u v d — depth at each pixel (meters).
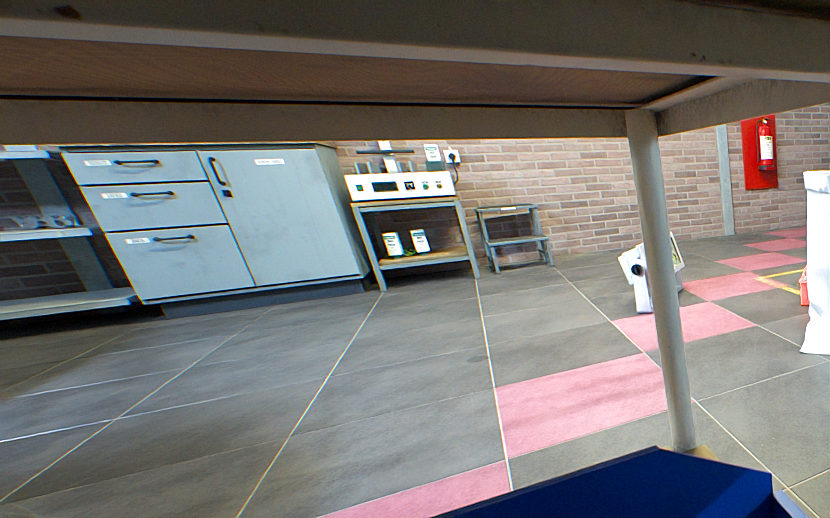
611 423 1.317
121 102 0.456
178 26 0.165
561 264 3.633
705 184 4.494
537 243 3.788
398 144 3.251
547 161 3.752
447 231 3.529
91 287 2.698
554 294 2.745
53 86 0.411
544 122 0.644
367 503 1.034
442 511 0.999
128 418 1.472
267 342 2.129
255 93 0.482
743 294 2.566
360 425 1.367
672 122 0.668
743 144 4.568
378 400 1.518
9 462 1.257
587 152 3.885
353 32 0.188
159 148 2.373
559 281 3.068
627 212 4.181
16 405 1.599
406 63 0.386
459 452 1.211
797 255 3.568
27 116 0.430
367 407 1.474
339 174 3.023
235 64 0.365
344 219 2.851
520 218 3.758
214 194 2.499
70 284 2.672
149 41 0.176
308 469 1.168
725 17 0.262
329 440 1.295
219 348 2.078
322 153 2.758
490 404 1.458
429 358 1.854
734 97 0.514
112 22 0.158
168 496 1.088
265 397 1.576
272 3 0.175
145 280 2.452
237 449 1.273
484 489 1.063
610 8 0.232
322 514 1.007
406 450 1.231
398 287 3.104
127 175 2.330
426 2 0.196
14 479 1.180
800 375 1.561
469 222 3.586
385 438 1.292
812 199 1.691
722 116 0.546
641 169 0.688
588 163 3.910
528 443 1.238
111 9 0.157
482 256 3.690
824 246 1.618
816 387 1.473
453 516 0.415
